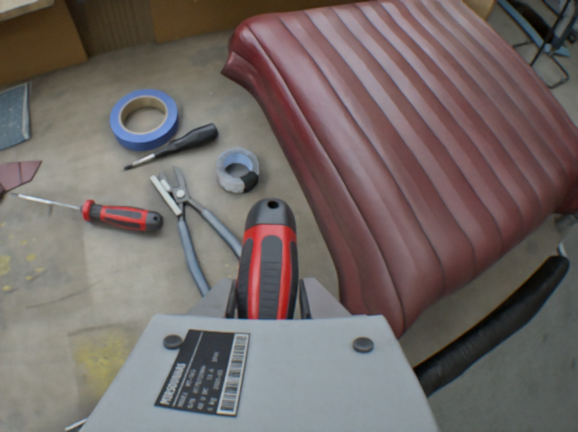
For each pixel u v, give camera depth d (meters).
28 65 0.627
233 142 0.513
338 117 0.331
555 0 0.671
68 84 0.626
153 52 0.660
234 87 0.584
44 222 0.454
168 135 0.515
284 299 0.135
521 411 0.571
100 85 0.615
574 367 0.549
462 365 0.307
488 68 0.370
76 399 0.308
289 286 0.139
